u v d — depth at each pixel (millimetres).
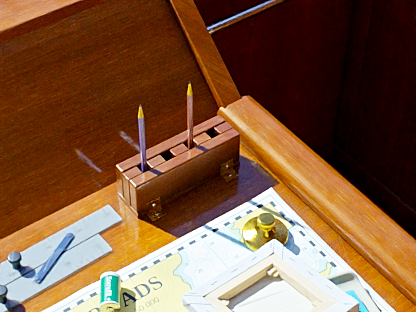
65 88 1228
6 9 1231
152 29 1295
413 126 2164
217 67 1312
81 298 1091
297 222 1184
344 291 1084
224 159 1229
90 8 1262
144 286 1107
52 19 1232
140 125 1114
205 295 1050
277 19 2009
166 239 1162
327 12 2109
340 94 2364
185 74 1305
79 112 1231
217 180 1239
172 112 1287
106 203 1207
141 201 1169
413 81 2094
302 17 2061
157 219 1186
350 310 1015
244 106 1306
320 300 1032
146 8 1297
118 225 1179
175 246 1153
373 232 1133
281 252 1099
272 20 2000
